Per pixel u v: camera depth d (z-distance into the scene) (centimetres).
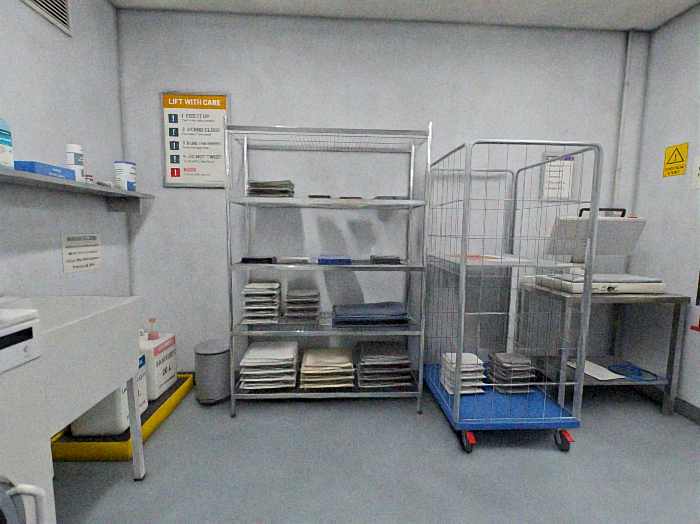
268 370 211.7
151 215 235.3
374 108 235.1
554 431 196.6
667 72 227.0
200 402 215.7
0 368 76.0
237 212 238.0
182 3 214.4
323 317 249.2
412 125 237.7
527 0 207.6
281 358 213.8
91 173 199.4
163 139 228.7
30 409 84.1
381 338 253.2
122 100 226.4
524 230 249.8
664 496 149.3
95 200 202.9
